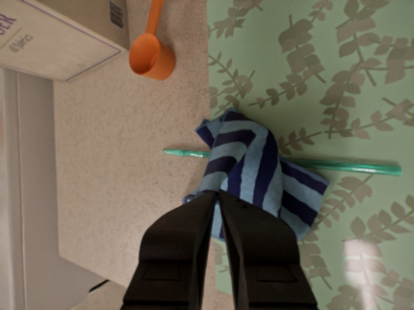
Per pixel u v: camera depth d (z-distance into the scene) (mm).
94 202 343
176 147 252
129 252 300
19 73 404
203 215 86
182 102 246
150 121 274
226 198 113
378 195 152
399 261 147
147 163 278
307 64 175
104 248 331
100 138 331
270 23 189
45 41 250
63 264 465
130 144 295
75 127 369
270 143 175
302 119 177
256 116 198
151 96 272
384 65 149
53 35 240
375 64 152
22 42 248
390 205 149
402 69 144
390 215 149
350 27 159
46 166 441
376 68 151
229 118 193
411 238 144
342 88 162
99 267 340
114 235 318
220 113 217
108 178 322
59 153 400
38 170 428
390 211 149
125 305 54
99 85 330
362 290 158
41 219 430
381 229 152
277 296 54
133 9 286
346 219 163
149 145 275
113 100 312
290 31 181
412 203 143
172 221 78
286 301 53
